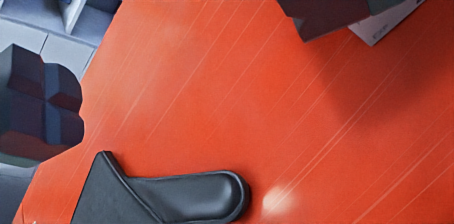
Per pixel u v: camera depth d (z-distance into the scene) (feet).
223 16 0.677
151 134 0.820
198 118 0.693
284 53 0.539
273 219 0.507
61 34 4.805
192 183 0.612
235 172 0.589
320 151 0.460
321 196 0.447
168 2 0.856
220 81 0.657
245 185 0.546
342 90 0.444
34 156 0.244
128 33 1.007
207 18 0.718
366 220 0.387
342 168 0.428
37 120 0.220
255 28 0.600
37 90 0.231
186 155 0.704
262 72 0.573
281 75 0.538
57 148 0.236
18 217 1.598
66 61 5.034
